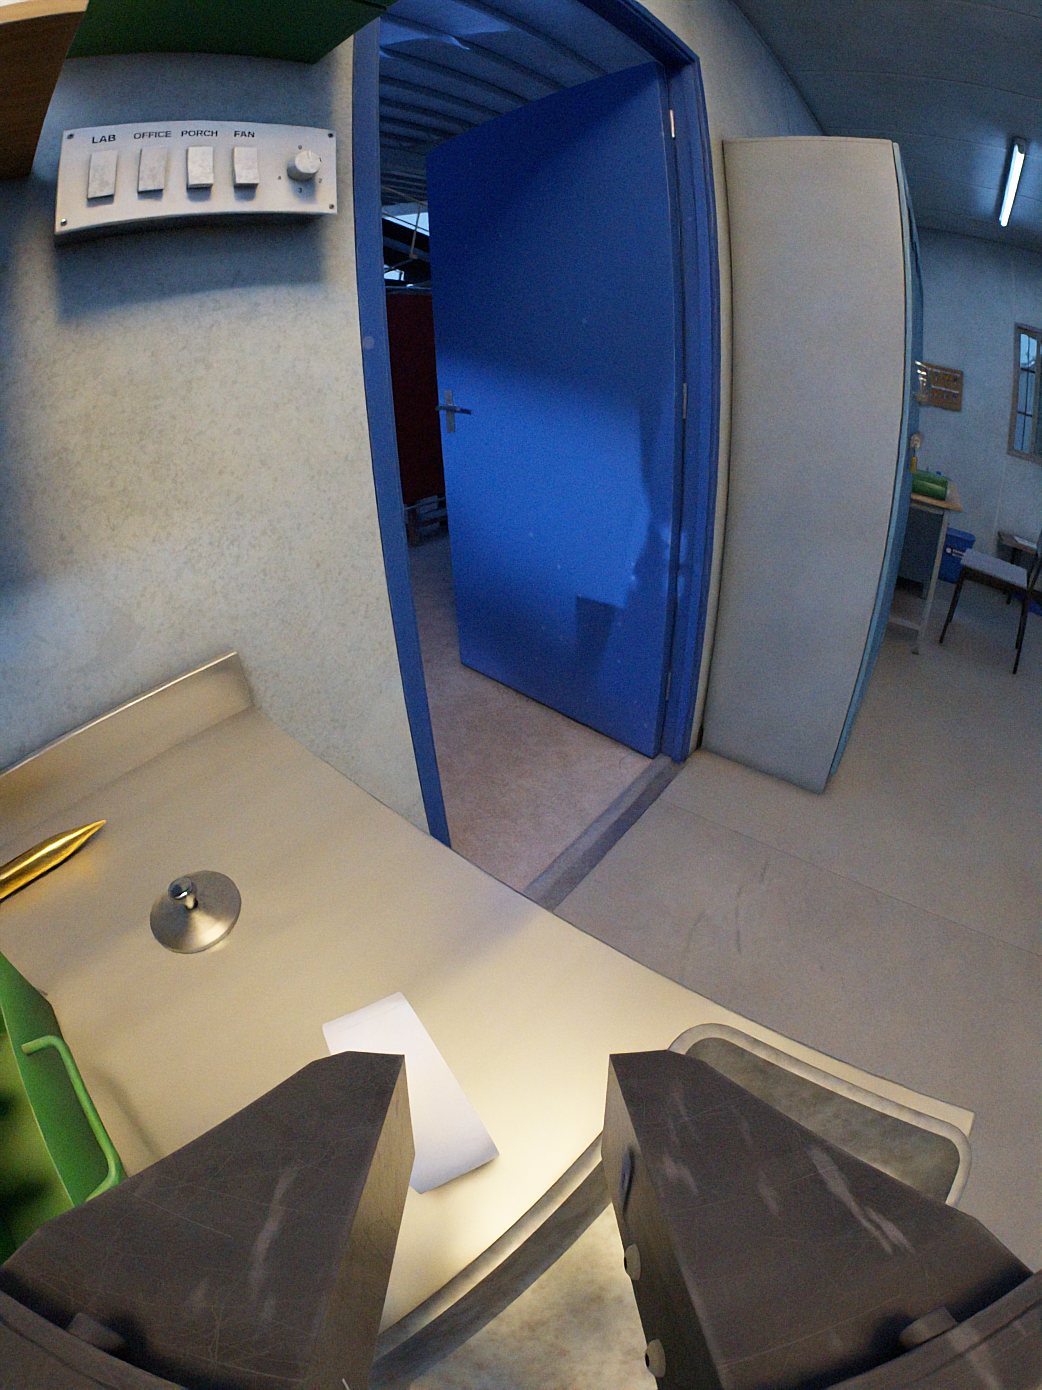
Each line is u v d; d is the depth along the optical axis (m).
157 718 0.443
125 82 0.171
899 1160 0.144
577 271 1.188
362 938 0.297
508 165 1.131
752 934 1.144
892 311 0.852
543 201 1.133
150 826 0.372
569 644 1.801
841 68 0.857
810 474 1.180
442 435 1.840
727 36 0.705
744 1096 0.064
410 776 0.763
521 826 1.511
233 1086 0.208
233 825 0.377
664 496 1.328
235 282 0.366
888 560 1.138
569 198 1.080
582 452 1.453
